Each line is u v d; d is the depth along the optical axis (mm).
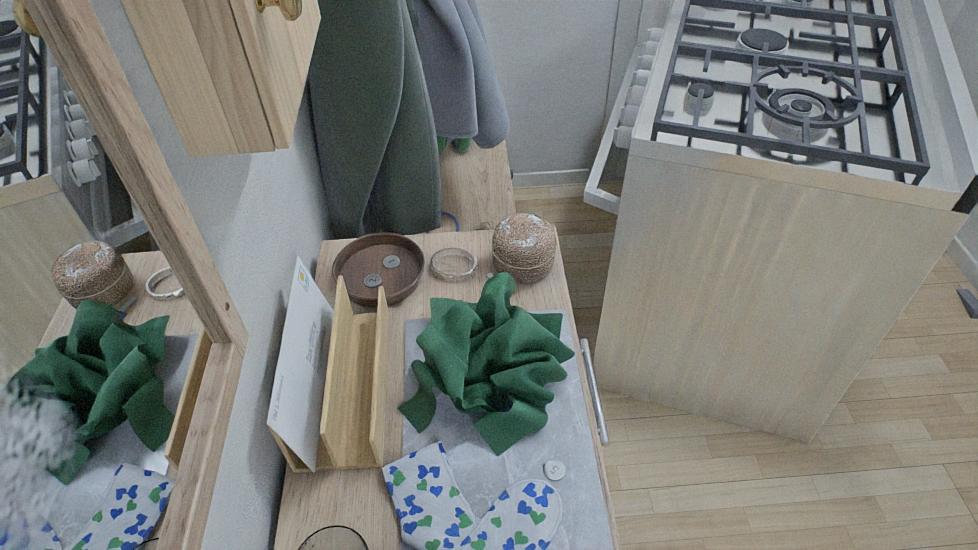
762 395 1631
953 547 1527
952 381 1841
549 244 866
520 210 2392
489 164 1843
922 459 1682
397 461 709
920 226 1154
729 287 1407
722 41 1490
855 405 1797
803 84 1356
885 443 1716
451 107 1340
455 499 681
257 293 710
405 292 870
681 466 1689
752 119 1187
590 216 2360
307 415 714
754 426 1734
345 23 824
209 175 596
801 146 1130
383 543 659
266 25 507
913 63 1405
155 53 482
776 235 1270
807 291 1345
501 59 2101
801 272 1315
